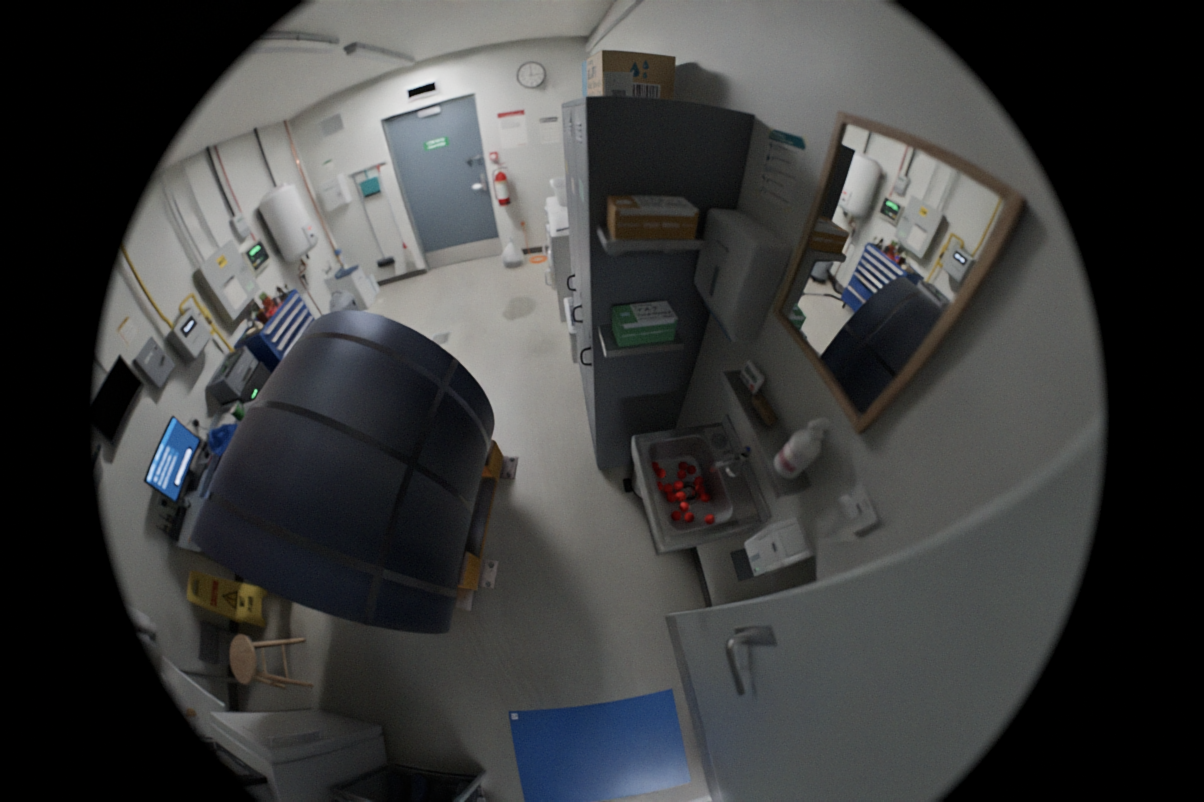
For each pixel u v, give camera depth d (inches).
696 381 52.34
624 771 37.24
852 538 20.67
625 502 71.69
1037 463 5.70
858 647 10.48
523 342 105.07
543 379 94.59
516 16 41.83
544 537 66.83
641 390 54.61
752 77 18.24
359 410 32.10
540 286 127.11
